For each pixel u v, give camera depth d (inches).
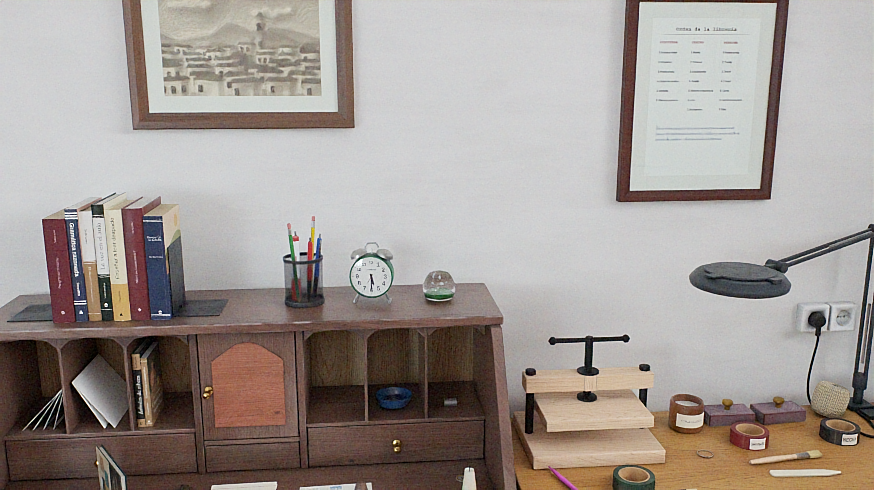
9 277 66.45
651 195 69.57
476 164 68.31
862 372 74.48
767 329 74.50
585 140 68.80
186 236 67.18
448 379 71.04
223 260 67.94
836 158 71.46
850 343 75.70
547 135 68.37
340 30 63.98
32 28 62.41
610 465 63.60
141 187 65.92
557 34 66.58
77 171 65.12
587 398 66.21
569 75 67.43
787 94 69.71
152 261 58.35
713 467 63.43
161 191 66.15
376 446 63.54
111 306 58.98
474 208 69.14
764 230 72.29
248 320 59.21
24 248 66.05
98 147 64.87
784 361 75.41
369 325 59.50
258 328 58.69
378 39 65.22
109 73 63.71
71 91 63.72
